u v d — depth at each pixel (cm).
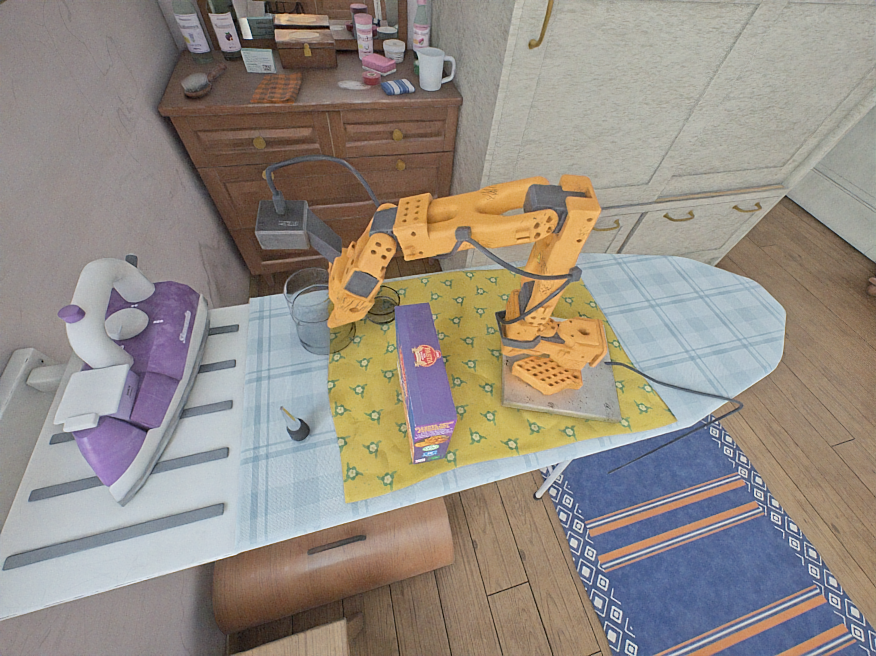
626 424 44.0
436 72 108.8
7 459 41.4
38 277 52.1
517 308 38.8
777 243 212.1
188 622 72.8
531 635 97.0
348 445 40.0
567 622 99.1
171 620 67.8
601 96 98.3
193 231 106.5
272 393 43.1
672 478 124.1
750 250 206.3
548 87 92.5
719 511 118.8
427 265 178.9
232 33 109.3
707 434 135.0
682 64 96.9
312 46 111.9
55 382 46.2
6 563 32.7
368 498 37.0
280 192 30.3
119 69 82.2
